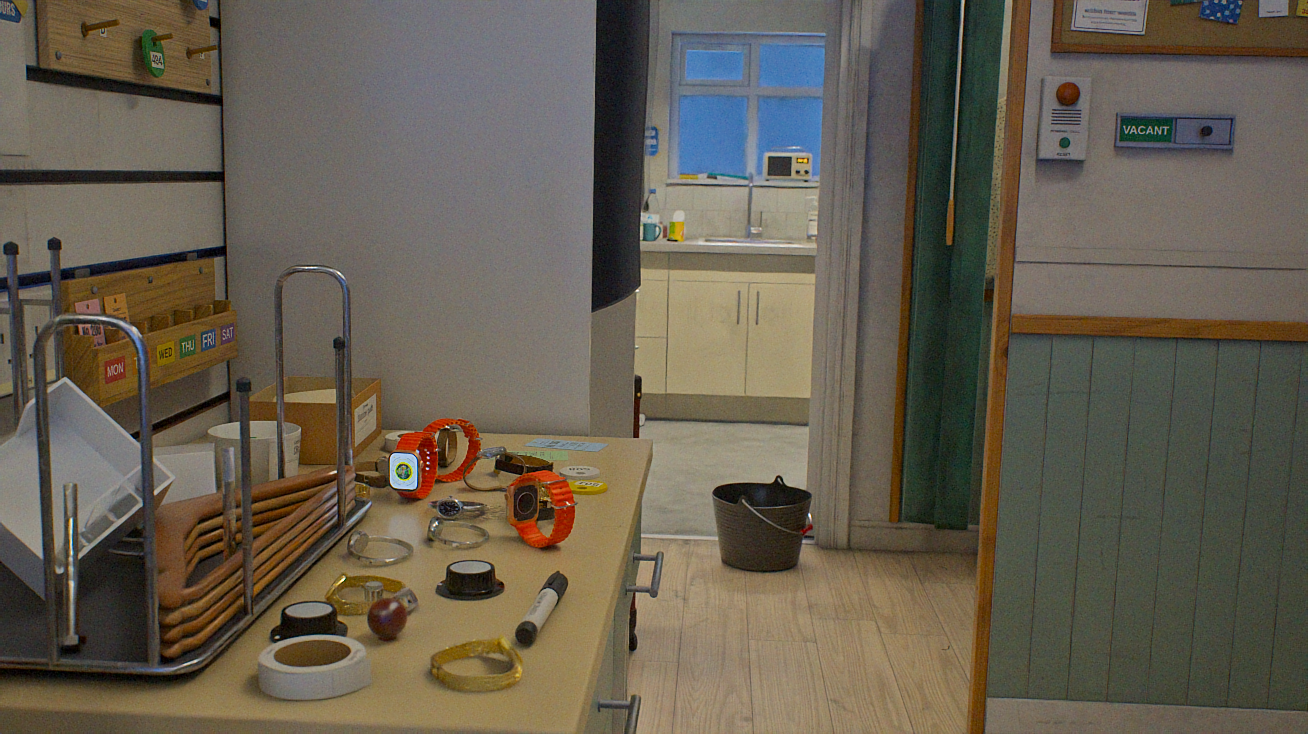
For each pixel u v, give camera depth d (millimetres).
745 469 5527
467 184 1708
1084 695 2875
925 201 3894
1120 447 2789
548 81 1682
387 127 1703
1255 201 2701
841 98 4163
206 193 1677
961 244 3843
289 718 829
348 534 1243
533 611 988
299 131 1710
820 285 4367
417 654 941
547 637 982
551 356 1736
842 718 3007
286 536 1082
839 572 4117
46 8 1246
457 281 1728
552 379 1741
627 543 1265
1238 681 2851
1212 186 2701
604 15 1809
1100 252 2730
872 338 4278
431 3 1676
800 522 4103
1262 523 2796
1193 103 2679
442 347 1743
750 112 6963
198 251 1693
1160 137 2686
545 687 887
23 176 1264
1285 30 2639
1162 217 2716
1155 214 2716
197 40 1599
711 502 4958
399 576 1119
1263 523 2796
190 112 1619
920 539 4360
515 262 1720
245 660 922
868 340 4279
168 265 1541
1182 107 2681
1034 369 2775
